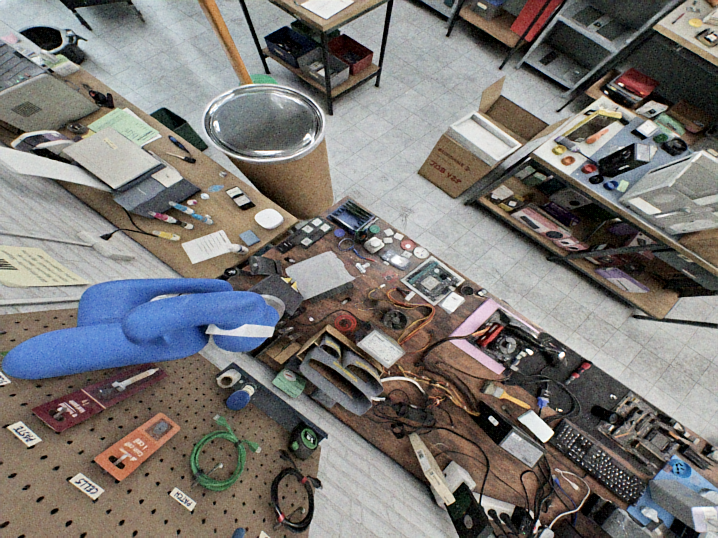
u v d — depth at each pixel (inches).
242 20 85.50
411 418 28.63
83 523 9.43
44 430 11.13
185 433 15.23
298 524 13.46
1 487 8.96
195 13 84.62
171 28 82.59
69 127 40.90
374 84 84.04
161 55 80.11
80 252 26.66
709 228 40.20
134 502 10.89
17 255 20.30
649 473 30.31
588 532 28.58
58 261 23.06
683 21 58.54
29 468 9.81
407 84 85.08
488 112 67.50
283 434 20.58
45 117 38.74
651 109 75.49
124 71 77.87
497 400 30.87
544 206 64.19
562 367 32.22
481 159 57.05
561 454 30.12
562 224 63.76
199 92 78.32
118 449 11.65
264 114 38.50
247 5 87.03
